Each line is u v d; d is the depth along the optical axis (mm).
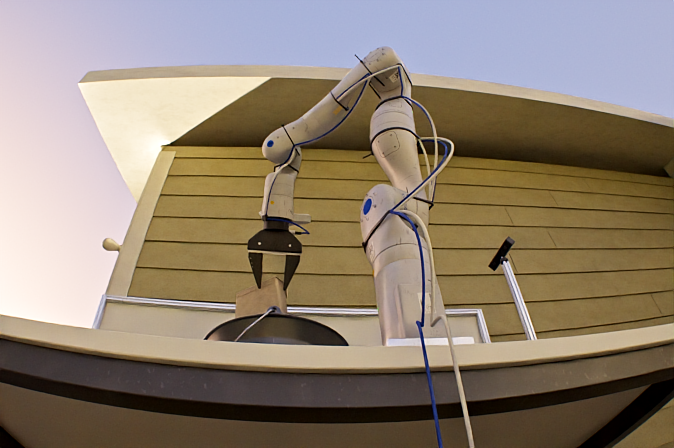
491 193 2241
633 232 2091
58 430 661
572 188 2336
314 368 479
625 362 503
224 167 2259
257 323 831
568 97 2284
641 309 1681
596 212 2197
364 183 2231
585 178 2440
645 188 2433
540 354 504
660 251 1987
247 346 491
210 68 2164
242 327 834
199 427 596
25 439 733
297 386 470
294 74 2139
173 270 1744
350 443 642
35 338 456
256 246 1058
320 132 1069
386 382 481
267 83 2141
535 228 2063
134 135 2463
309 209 2059
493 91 2192
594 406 647
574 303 1714
